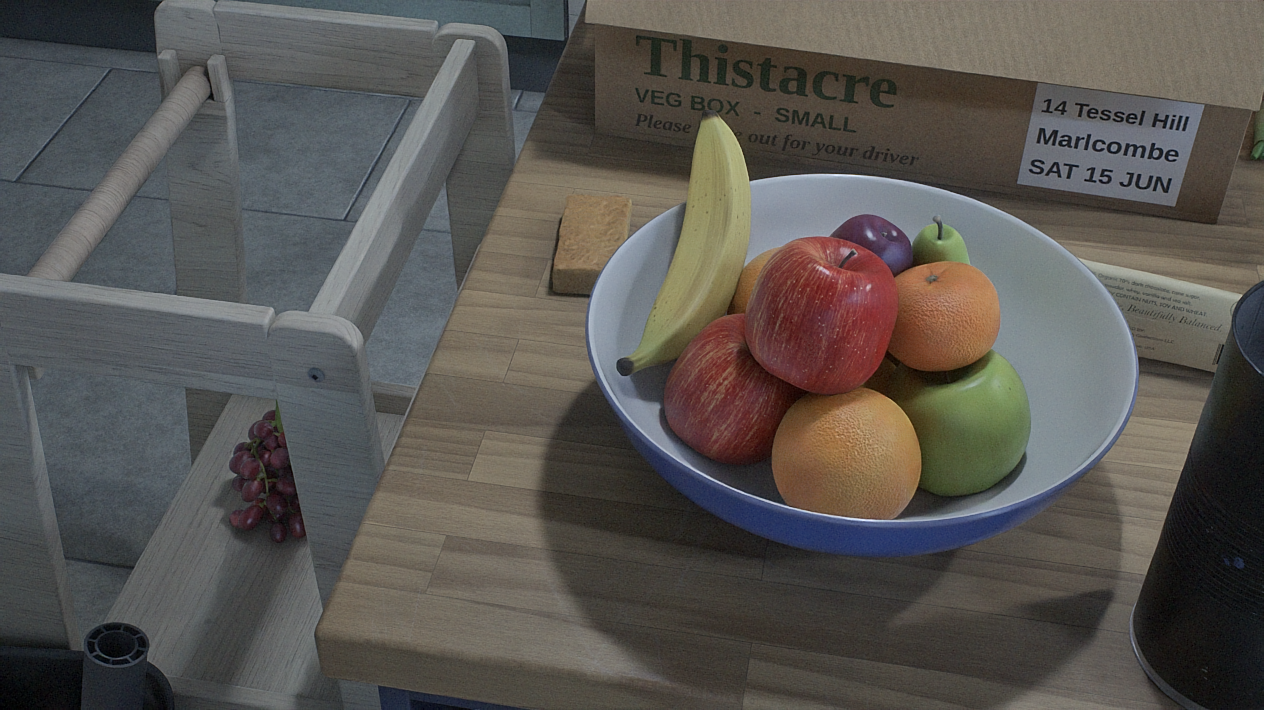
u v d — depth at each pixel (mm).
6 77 2961
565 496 854
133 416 2237
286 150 2773
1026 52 973
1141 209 1060
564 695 774
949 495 815
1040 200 1074
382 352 2350
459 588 802
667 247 898
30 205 2638
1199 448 690
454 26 1319
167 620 1408
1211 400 677
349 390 1040
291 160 2749
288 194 2668
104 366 1070
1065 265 867
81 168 2726
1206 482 684
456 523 838
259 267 2511
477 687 783
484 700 789
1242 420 650
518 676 771
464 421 899
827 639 778
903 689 755
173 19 1357
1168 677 748
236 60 1372
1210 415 677
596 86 1109
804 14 999
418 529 834
